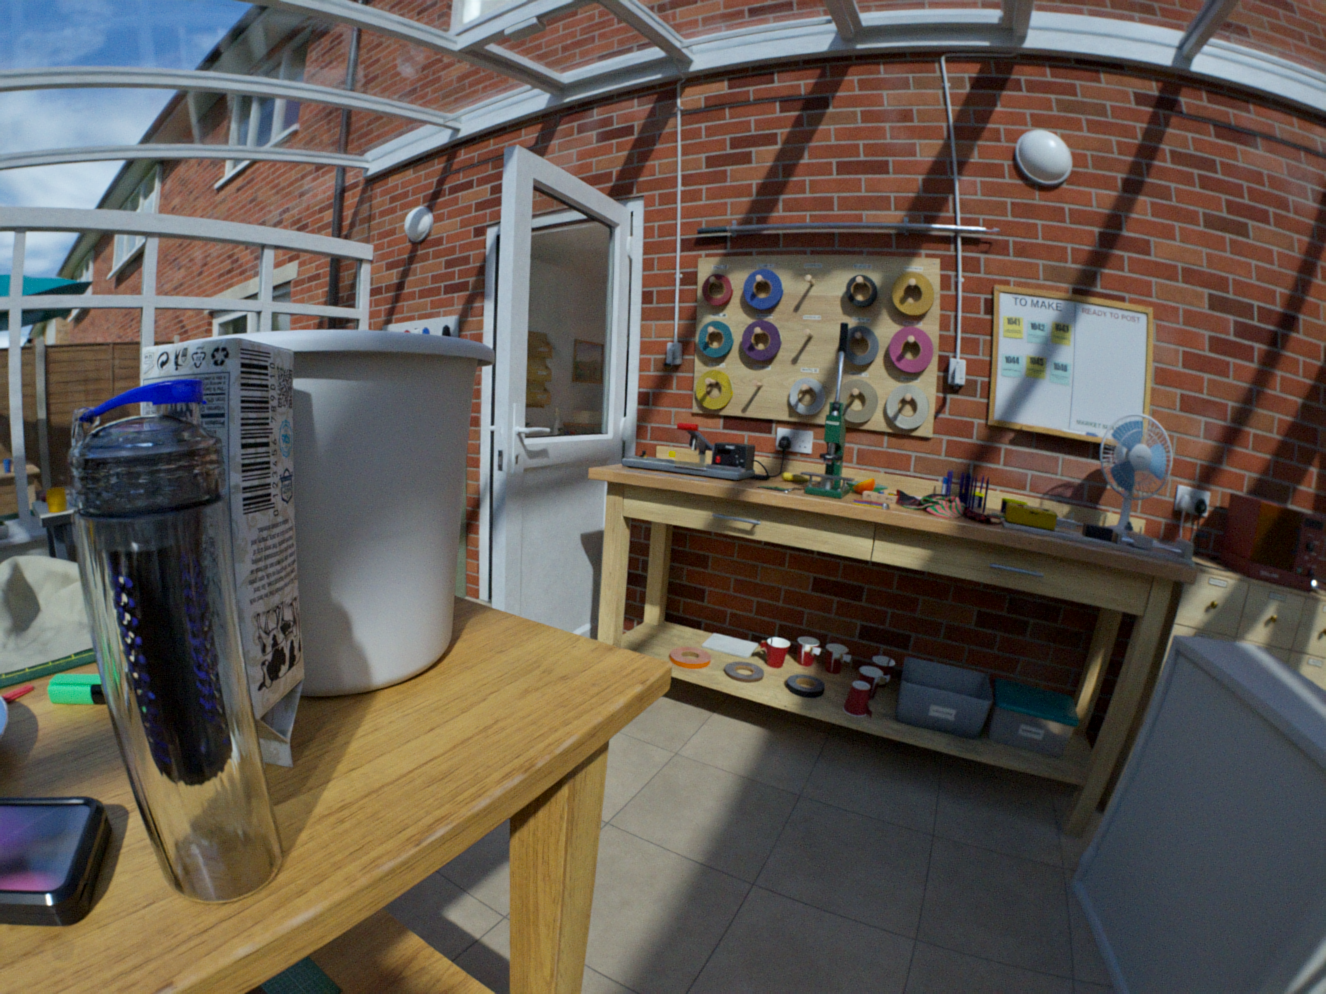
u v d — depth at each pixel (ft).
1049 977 2.635
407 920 3.836
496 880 4.337
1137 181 3.611
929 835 4.542
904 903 3.778
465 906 4.033
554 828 1.711
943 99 4.811
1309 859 1.012
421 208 10.104
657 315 7.867
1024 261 4.809
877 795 5.262
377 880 0.886
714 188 6.939
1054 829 4.210
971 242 5.150
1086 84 3.594
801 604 7.341
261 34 12.285
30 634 1.567
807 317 6.566
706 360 7.513
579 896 1.878
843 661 6.653
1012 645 5.656
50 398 15.706
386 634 1.457
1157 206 3.537
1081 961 2.647
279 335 1.094
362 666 1.441
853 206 5.912
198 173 16.996
